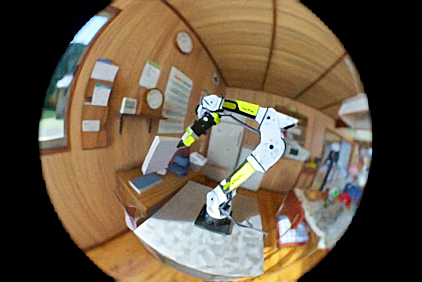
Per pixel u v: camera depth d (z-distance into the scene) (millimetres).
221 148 1833
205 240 220
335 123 974
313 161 1471
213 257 148
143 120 624
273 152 169
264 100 1992
